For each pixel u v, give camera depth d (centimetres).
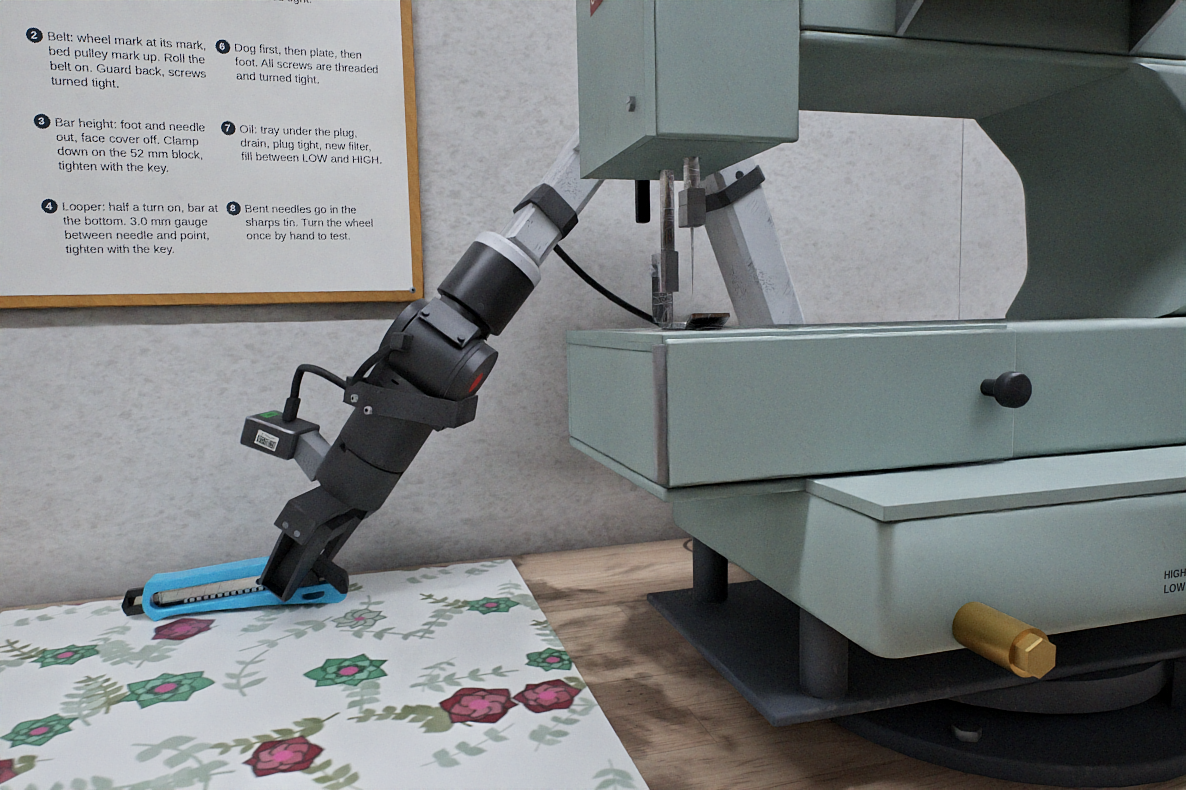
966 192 85.7
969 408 35.8
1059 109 46.3
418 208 69.8
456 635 56.3
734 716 44.4
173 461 67.3
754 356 32.8
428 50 69.8
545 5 72.2
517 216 60.7
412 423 58.6
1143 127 43.4
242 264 66.4
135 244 64.2
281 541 58.5
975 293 87.2
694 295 78.5
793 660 41.0
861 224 82.7
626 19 36.1
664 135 34.8
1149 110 42.3
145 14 63.0
